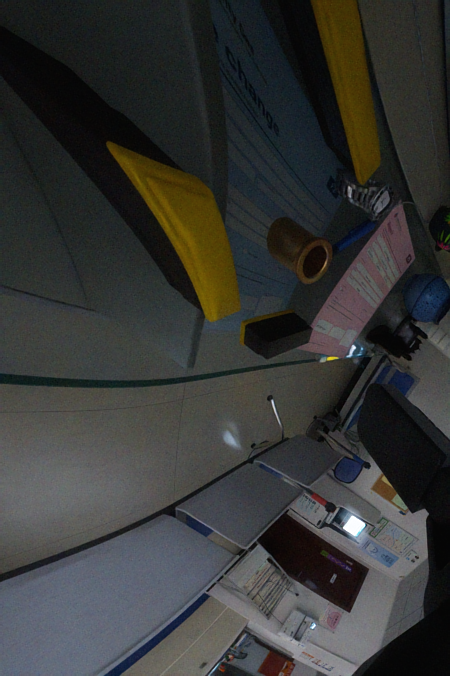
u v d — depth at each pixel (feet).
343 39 0.437
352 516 12.812
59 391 2.277
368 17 0.576
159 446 3.487
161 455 3.622
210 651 7.589
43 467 2.568
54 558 2.399
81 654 1.805
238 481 3.995
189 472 4.568
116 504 3.419
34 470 2.543
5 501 2.592
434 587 0.180
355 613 12.832
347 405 11.607
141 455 3.284
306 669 17.722
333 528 13.076
